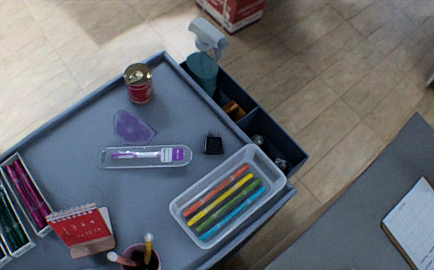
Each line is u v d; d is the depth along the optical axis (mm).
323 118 1754
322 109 1777
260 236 1478
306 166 1634
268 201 657
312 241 588
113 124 704
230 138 709
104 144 684
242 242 914
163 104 732
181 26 1952
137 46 1870
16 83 1725
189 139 701
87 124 700
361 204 623
